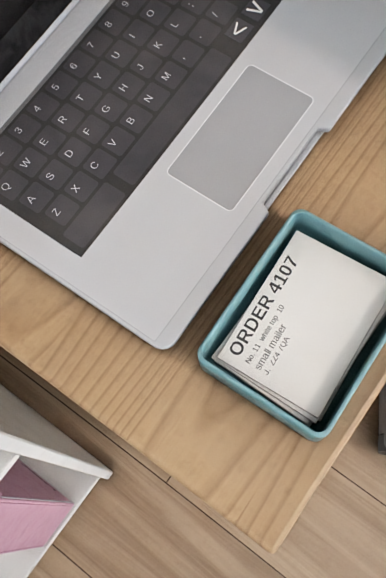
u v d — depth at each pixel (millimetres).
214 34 501
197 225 452
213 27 503
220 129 475
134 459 1143
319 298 429
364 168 470
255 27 500
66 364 440
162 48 500
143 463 1140
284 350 419
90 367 438
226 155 468
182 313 433
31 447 682
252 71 488
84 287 444
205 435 418
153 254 448
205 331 440
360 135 479
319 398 408
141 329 431
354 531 1084
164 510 1113
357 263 435
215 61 493
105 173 470
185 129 477
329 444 412
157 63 496
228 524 1100
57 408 1181
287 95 480
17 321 452
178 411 424
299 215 436
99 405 429
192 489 410
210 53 496
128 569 1089
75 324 448
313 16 500
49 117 488
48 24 504
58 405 1183
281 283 434
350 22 495
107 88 492
